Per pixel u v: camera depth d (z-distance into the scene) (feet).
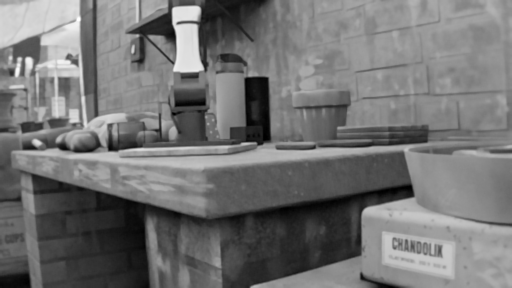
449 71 3.688
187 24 3.665
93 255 6.160
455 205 1.636
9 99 13.562
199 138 3.339
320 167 2.491
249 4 5.719
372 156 2.728
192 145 3.312
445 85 3.729
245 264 2.301
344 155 2.604
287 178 2.364
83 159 3.484
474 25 3.476
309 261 2.542
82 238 6.065
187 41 3.588
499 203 1.468
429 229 1.706
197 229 2.366
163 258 2.701
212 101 6.485
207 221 2.299
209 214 2.113
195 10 3.741
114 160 2.980
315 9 4.856
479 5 3.421
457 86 3.641
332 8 4.659
